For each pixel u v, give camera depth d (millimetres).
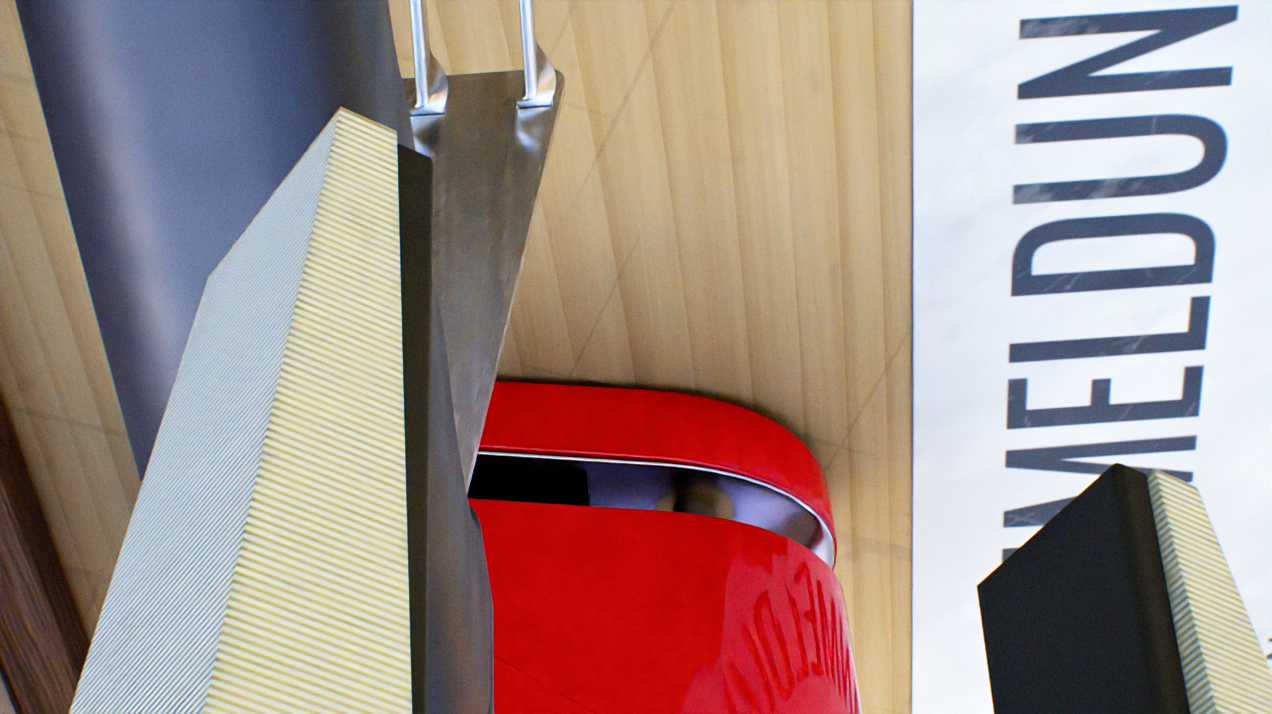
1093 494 141
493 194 334
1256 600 449
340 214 119
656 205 390
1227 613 136
